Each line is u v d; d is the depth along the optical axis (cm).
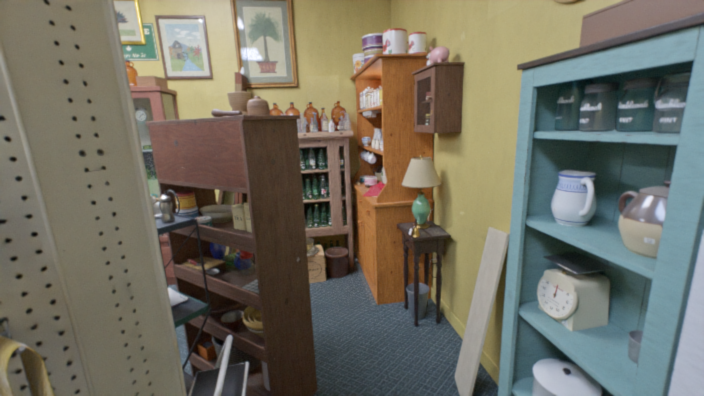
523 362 134.6
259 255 144.8
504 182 171.0
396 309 270.4
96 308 52.6
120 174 55.2
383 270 271.8
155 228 60.9
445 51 203.9
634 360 95.1
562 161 117.0
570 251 126.1
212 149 145.1
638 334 98.5
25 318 44.9
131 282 57.8
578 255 118.5
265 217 145.6
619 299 110.3
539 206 119.6
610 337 106.2
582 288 108.2
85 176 50.3
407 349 222.7
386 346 226.4
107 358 54.6
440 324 248.4
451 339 231.0
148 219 60.1
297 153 158.6
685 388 56.2
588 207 98.3
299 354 174.5
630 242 83.7
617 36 75.4
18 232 43.6
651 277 74.9
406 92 244.0
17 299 44.0
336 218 339.1
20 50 42.7
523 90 109.1
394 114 246.2
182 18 312.5
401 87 242.6
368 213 286.6
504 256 159.3
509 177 166.6
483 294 173.8
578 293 108.1
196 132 149.0
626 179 104.8
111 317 54.8
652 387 74.7
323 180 366.9
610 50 78.5
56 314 47.8
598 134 85.3
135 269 58.3
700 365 53.7
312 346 183.4
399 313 264.6
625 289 107.9
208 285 172.0
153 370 62.6
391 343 229.3
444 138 237.8
